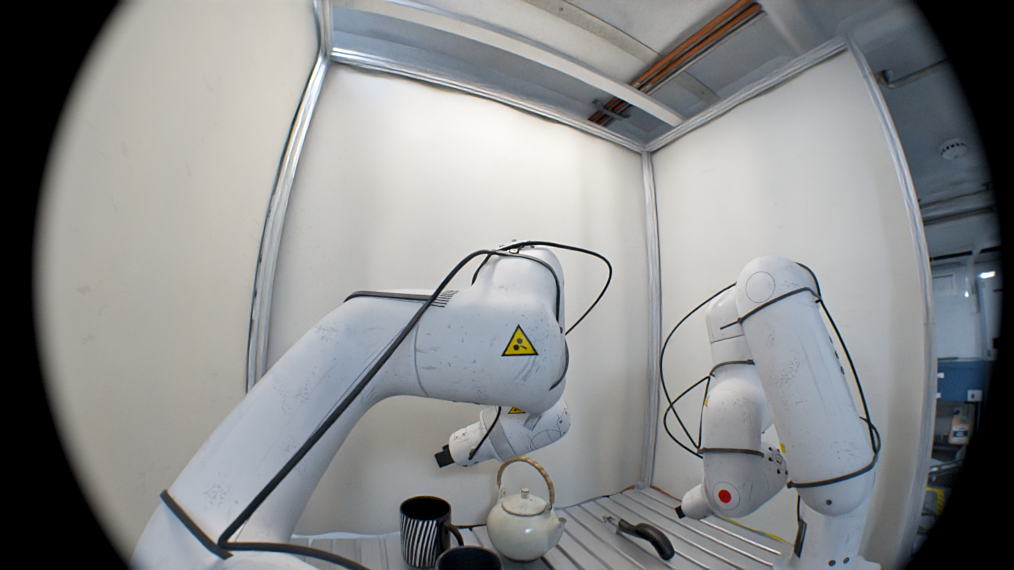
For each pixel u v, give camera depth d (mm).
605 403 717
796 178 495
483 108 679
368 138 569
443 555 320
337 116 545
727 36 519
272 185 455
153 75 135
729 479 299
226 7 193
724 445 316
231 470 108
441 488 547
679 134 755
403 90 607
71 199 91
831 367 209
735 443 305
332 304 515
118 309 147
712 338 404
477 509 556
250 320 426
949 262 1741
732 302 384
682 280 746
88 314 113
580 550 471
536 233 704
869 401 338
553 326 207
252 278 419
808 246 472
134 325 166
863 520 198
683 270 746
